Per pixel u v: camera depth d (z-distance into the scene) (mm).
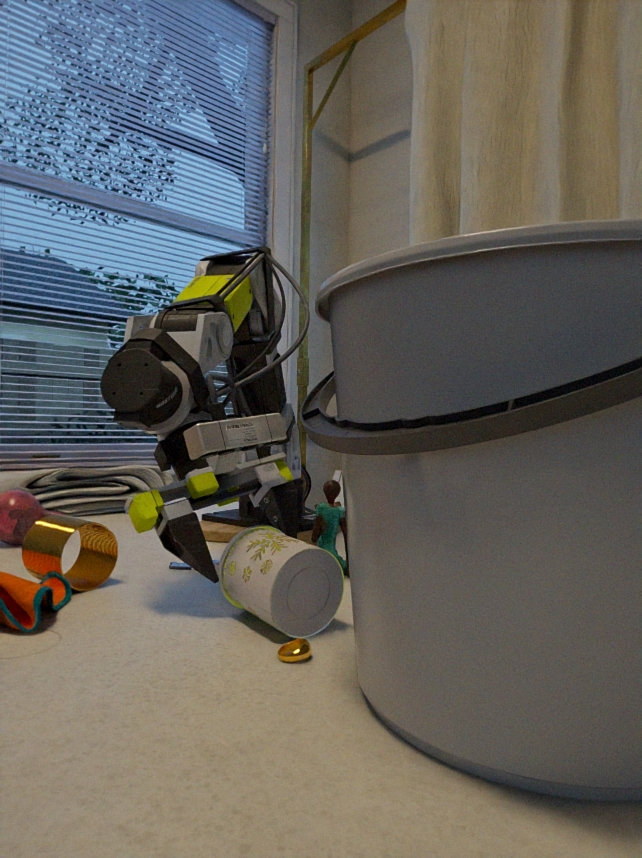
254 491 561
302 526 807
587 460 233
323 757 281
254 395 810
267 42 2125
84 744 288
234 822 233
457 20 1534
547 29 1343
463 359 250
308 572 442
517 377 239
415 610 278
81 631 446
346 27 2371
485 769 265
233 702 336
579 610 240
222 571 485
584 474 234
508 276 237
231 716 320
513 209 1410
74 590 555
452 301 251
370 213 2302
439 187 1530
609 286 226
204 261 702
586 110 1297
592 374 218
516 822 236
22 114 1576
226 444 478
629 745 243
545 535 241
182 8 1896
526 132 1406
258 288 687
